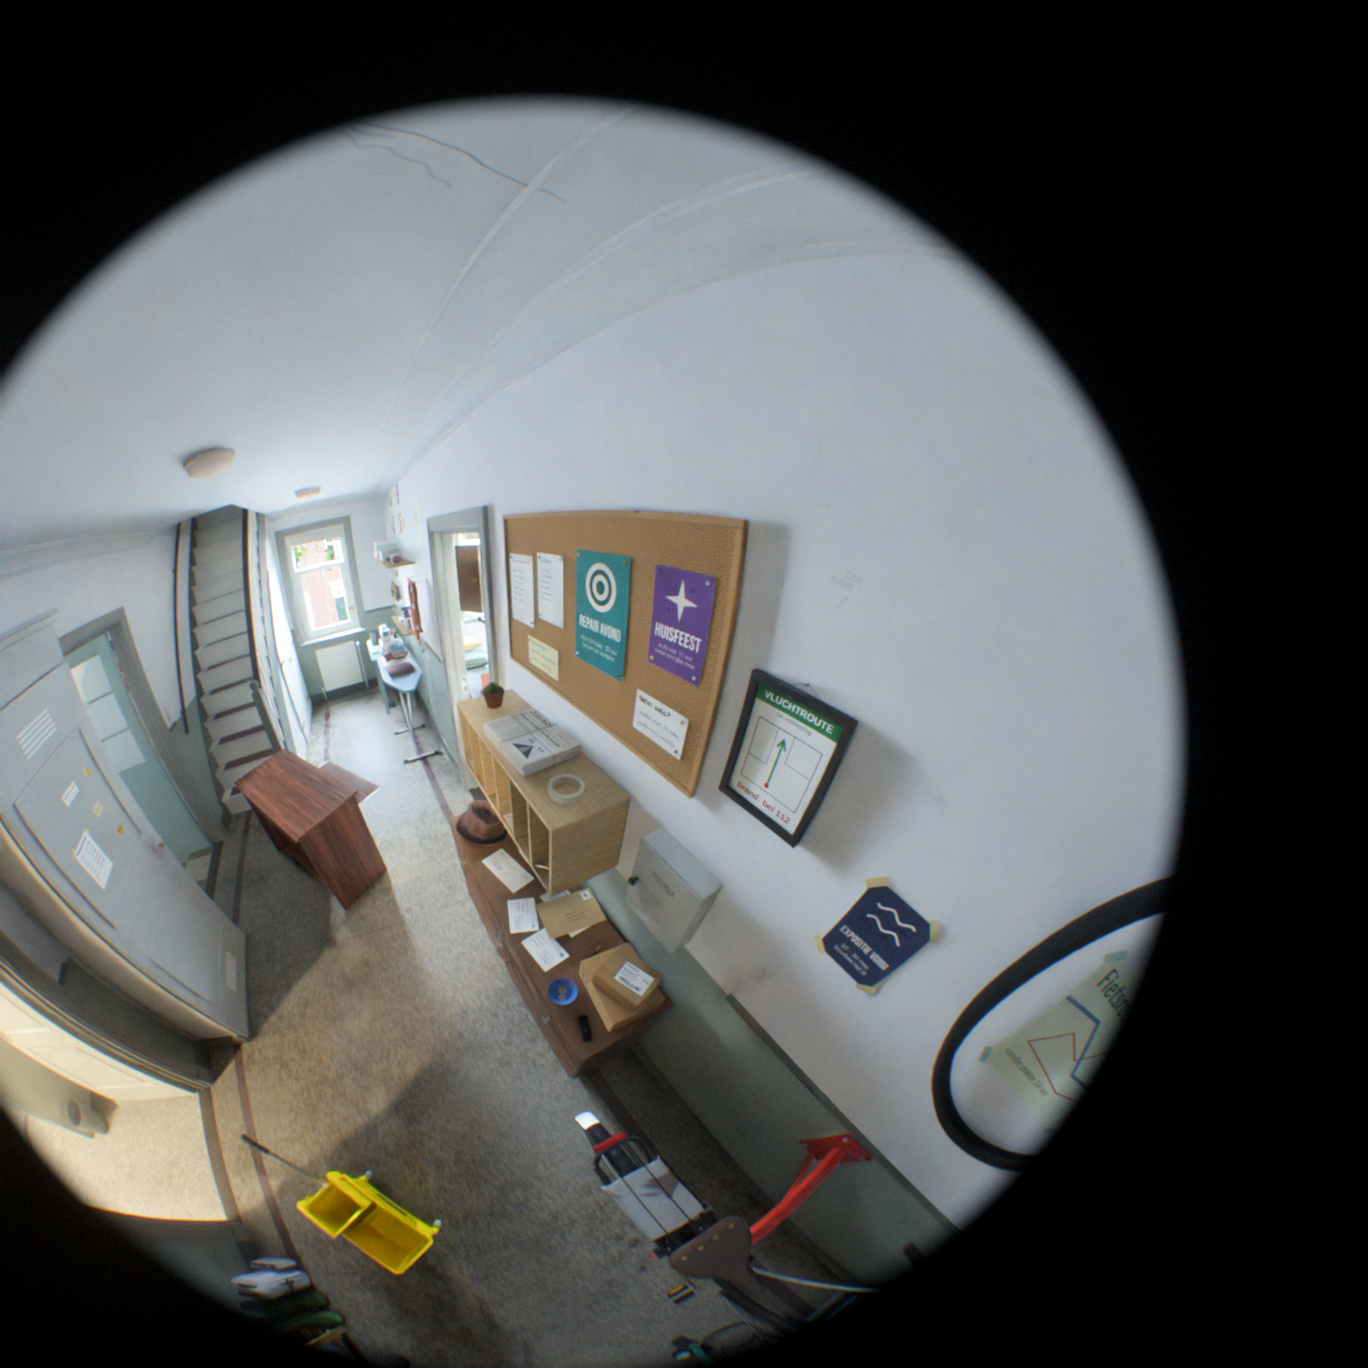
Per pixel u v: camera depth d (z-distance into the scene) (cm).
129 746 177.8
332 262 20.0
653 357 43.7
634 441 58.3
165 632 212.6
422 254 24.6
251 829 273.5
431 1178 85.5
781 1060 58.3
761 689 53.7
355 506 382.7
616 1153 62.2
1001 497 12.1
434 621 267.2
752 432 37.8
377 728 416.2
